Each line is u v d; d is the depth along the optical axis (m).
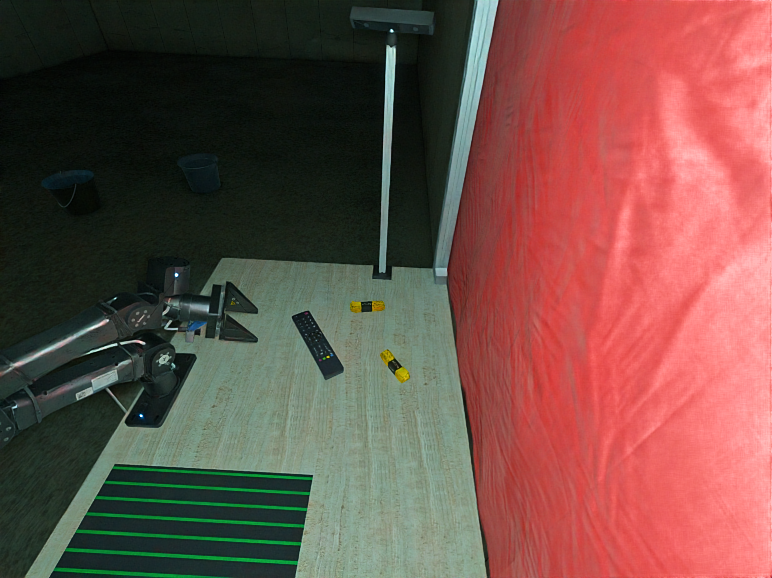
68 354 0.597
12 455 1.424
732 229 0.206
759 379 0.183
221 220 2.741
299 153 3.740
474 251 0.826
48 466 1.398
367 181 3.311
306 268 1.167
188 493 0.664
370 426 0.776
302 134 4.151
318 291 1.088
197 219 2.740
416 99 5.388
